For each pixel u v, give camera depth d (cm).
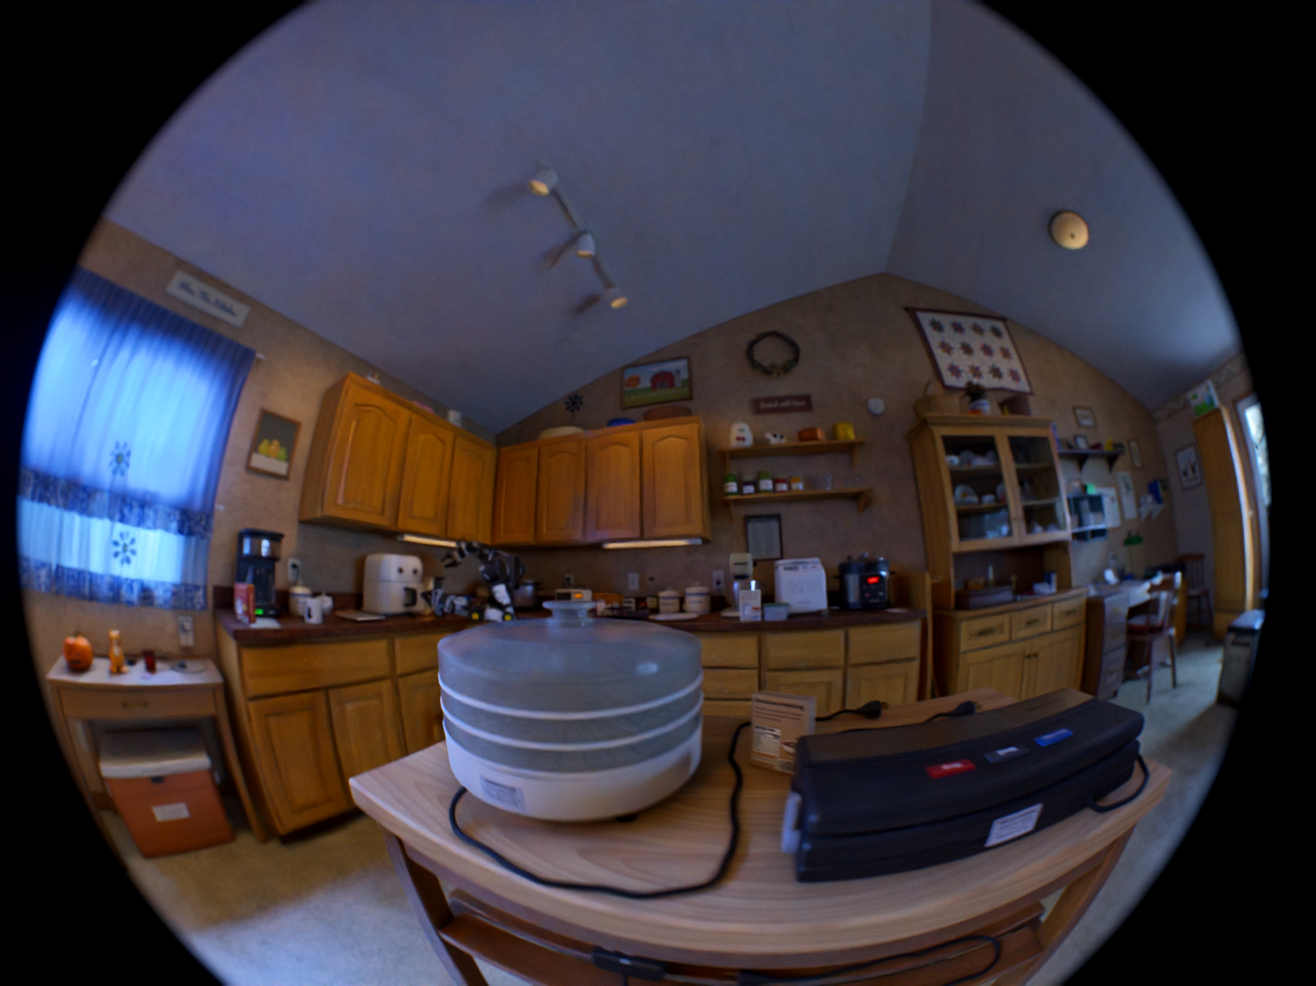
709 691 156.7
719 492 233.2
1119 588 91.7
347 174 63.4
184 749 33.7
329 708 89.6
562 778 24.6
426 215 103.4
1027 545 146.7
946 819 13.4
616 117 86.9
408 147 67.7
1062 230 64.6
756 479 227.2
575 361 247.9
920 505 189.6
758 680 152.9
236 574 82.6
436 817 23.0
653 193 133.0
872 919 10.0
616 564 246.4
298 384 121.3
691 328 250.6
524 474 242.1
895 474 199.2
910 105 64.0
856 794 17.7
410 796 25.2
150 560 45.6
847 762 22.6
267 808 50.6
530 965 18.2
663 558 237.4
